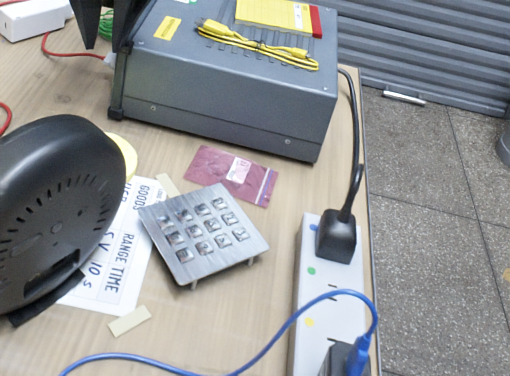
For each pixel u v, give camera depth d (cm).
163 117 65.8
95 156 42.9
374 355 48.0
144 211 54.0
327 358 39.2
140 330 46.1
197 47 64.8
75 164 41.4
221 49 65.1
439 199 201.0
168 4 72.1
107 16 86.7
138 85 64.5
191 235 52.5
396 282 167.3
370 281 54.3
